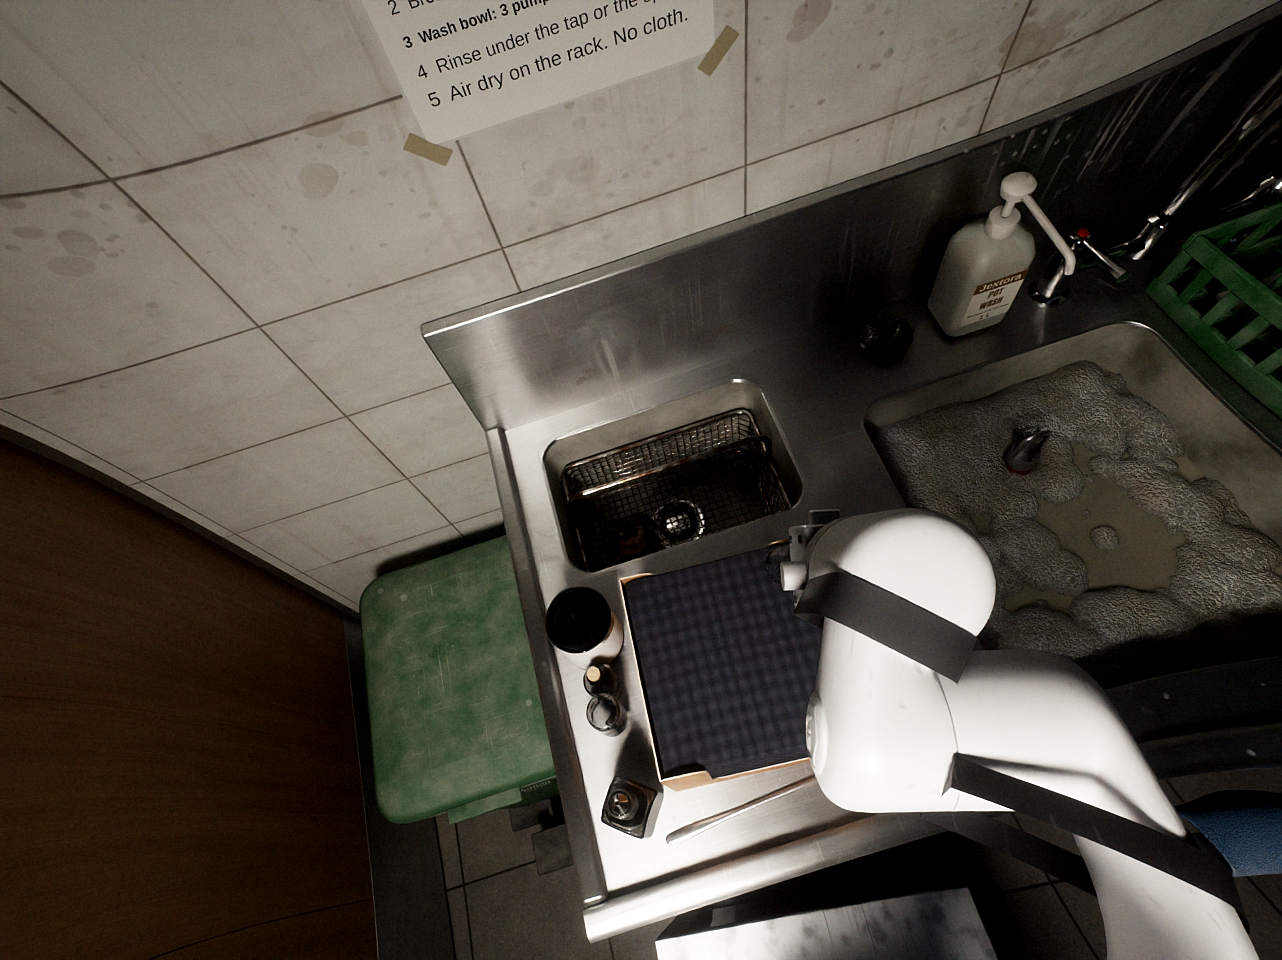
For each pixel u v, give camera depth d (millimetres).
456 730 1137
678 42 678
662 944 843
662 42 674
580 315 924
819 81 759
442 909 1562
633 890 795
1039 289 1040
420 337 915
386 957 1293
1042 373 1085
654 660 739
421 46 620
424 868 1542
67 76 592
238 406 934
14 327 761
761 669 722
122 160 644
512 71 658
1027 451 1032
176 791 948
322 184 704
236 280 771
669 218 859
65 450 924
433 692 1171
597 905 779
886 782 334
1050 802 312
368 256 789
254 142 654
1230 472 963
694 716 715
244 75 608
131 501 1049
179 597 1074
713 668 731
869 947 813
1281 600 906
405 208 751
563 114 710
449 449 1145
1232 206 997
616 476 1193
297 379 921
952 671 335
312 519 1213
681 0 647
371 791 1430
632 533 1185
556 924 1559
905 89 799
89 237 695
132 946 849
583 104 707
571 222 824
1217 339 955
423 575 1276
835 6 696
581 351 986
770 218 877
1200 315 971
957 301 984
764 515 1182
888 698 339
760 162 827
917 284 1073
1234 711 792
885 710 337
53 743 820
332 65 617
